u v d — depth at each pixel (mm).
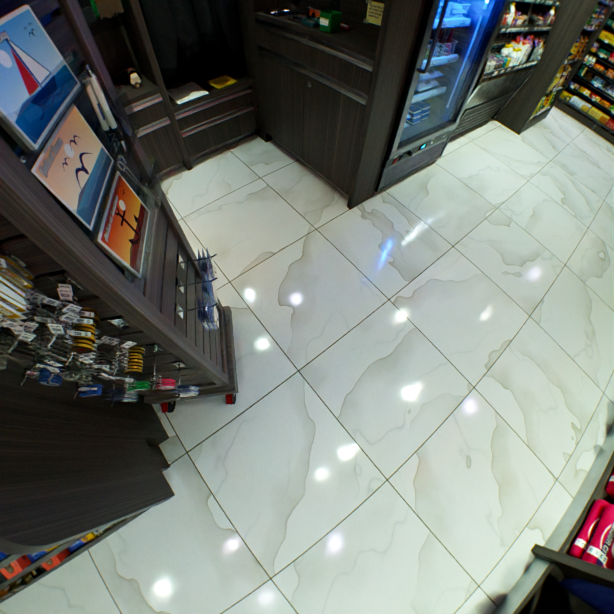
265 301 1460
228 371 1101
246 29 1458
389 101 1206
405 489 1053
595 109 2476
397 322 1408
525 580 820
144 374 801
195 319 804
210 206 1780
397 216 1749
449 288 1504
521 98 2116
